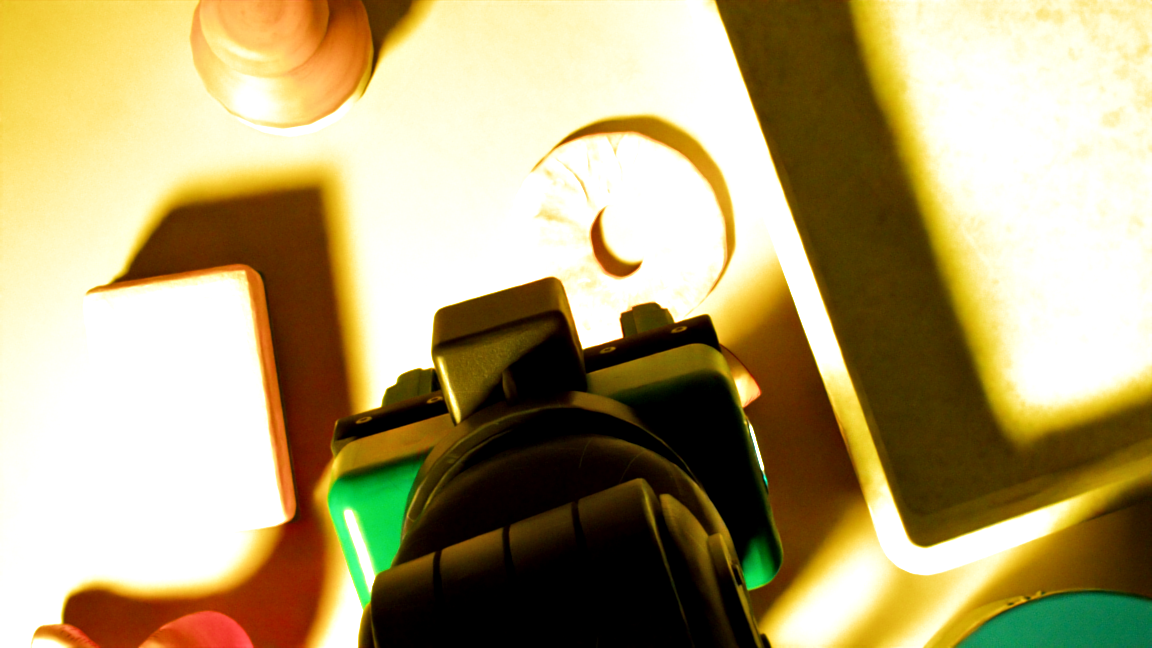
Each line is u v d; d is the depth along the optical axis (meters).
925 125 0.804
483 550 0.419
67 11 0.815
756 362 0.802
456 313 0.532
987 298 0.799
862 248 0.801
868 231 0.801
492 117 0.810
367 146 0.810
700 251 0.799
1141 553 0.794
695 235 0.800
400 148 0.810
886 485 0.753
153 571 0.798
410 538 0.476
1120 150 0.803
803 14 0.808
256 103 0.777
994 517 0.768
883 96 0.806
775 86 0.806
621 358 0.537
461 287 0.805
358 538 0.509
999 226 0.801
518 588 0.406
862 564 0.795
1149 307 0.798
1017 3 0.808
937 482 0.793
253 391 0.769
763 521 0.513
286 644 0.795
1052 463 0.793
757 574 0.515
